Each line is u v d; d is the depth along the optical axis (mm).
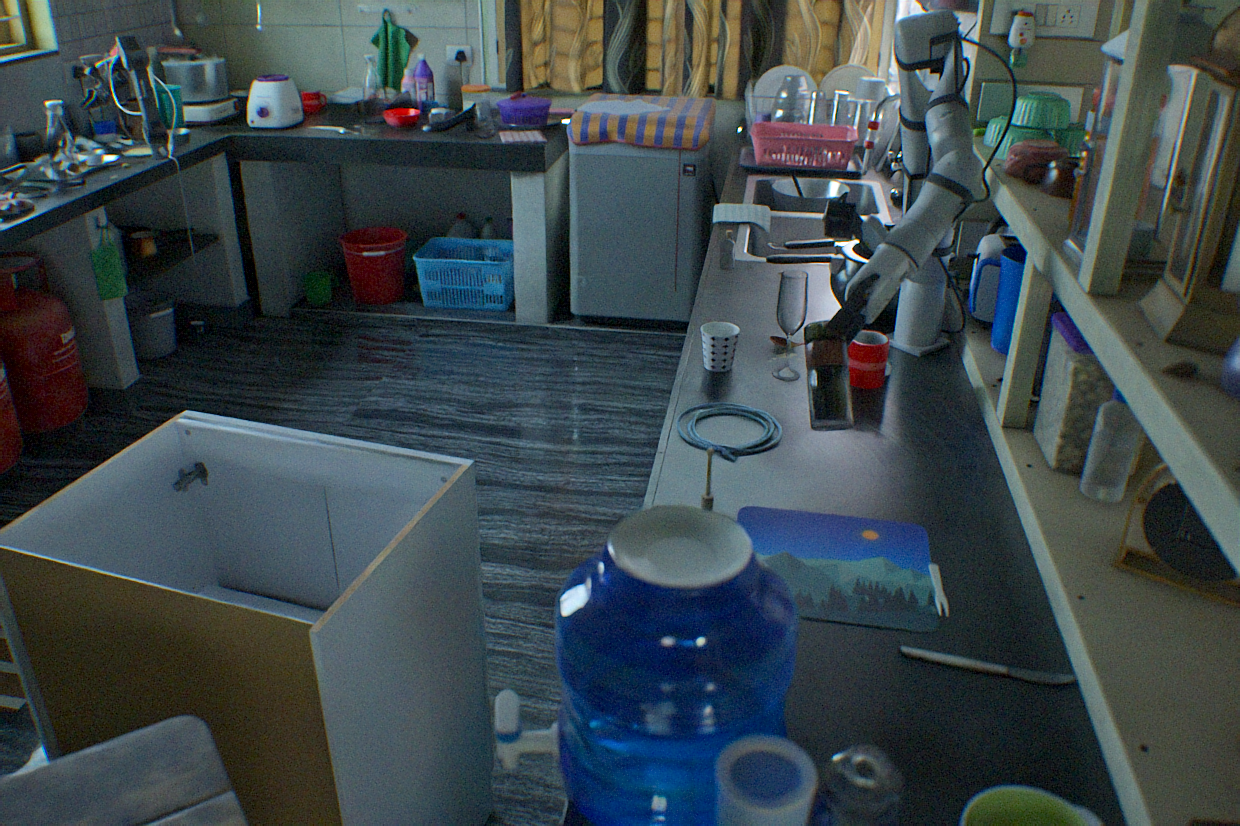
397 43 4638
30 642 1573
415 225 5044
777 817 865
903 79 1804
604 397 3846
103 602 1468
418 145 4087
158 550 1860
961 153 1591
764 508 1608
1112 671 1193
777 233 3152
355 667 1436
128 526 1776
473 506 1765
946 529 1560
